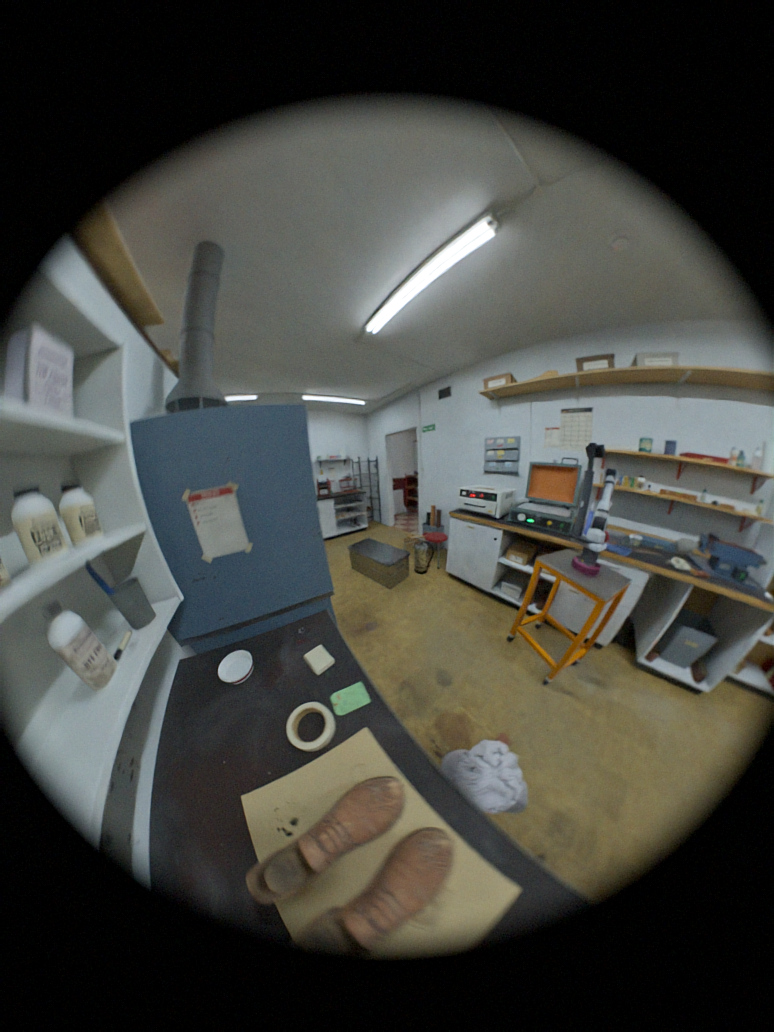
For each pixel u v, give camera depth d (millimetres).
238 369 1387
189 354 412
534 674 907
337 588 2123
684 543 457
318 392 2491
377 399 3089
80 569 131
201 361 460
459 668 1089
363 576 2359
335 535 3711
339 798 151
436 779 181
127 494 225
